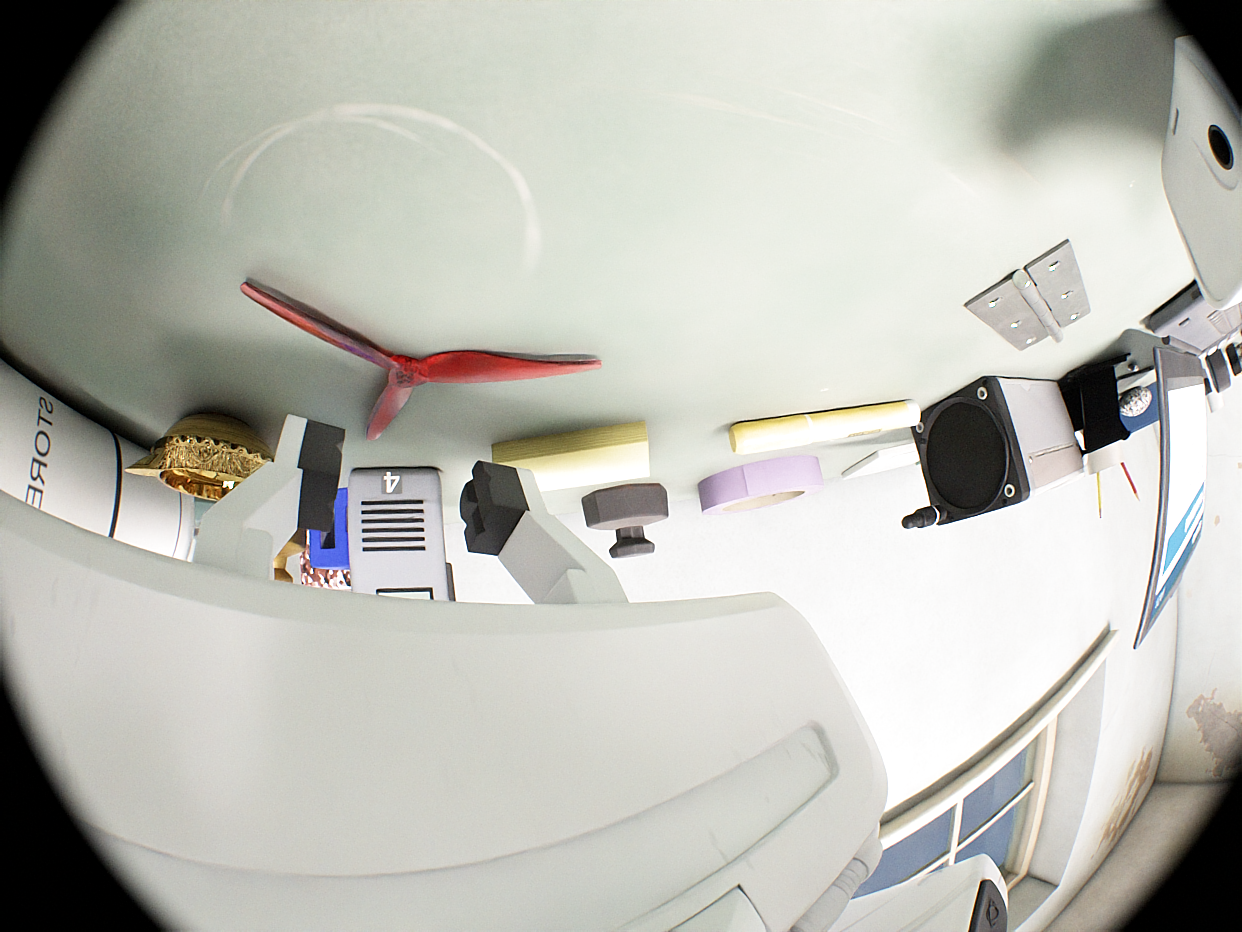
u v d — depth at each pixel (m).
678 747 0.058
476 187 0.070
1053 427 0.219
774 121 0.063
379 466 0.214
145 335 0.064
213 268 0.060
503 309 0.110
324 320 0.093
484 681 0.050
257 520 0.052
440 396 0.151
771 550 0.501
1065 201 0.070
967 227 0.089
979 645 0.496
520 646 0.059
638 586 0.467
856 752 0.076
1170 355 0.135
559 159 0.068
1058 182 0.064
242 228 0.055
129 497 0.090
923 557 0.527
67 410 0.055
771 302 0.125
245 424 0.126
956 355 0.179
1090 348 0.184
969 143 0.061
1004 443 0.200
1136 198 0.055
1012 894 0.383
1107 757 0.428
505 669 0.054
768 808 0.057
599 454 0.217
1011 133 0.054
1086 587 0.567
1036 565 0.558
